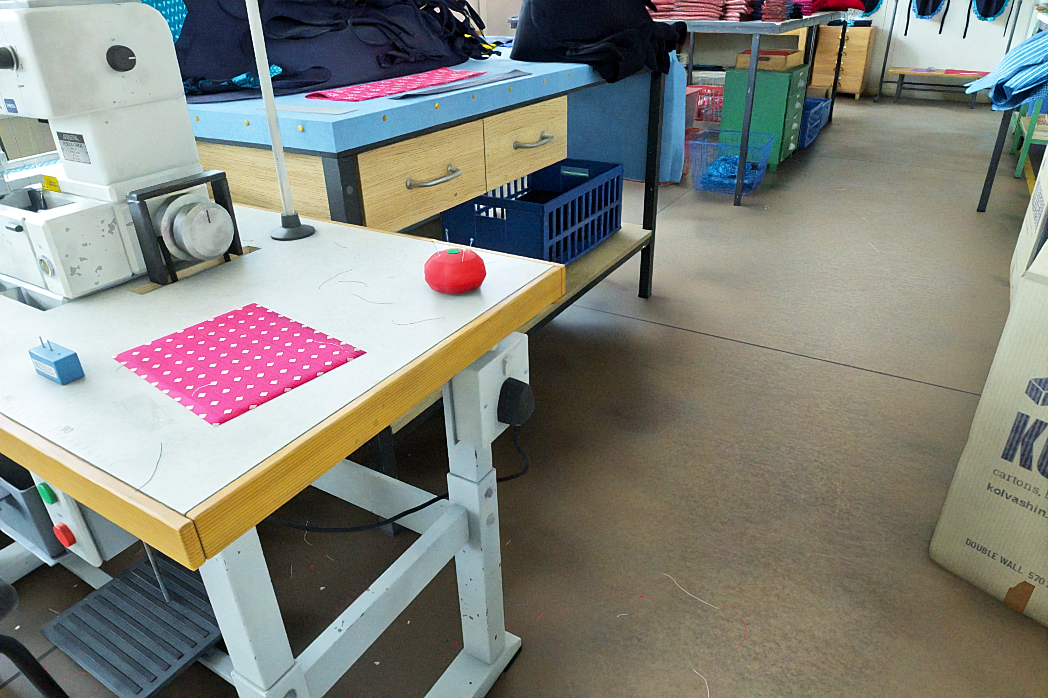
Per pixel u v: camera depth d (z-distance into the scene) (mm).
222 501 478
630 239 2389
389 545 1479
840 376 2071
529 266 862
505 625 1288
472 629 1132
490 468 995
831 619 1282
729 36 7658
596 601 1334
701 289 2672
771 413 1901
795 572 1388
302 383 616
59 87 718
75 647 1162
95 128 764
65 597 1355
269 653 676
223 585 622
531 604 1331
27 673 847
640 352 2228
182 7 1354
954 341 2256
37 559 1407
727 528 1505
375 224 1228
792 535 1481
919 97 6963
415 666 1211
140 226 797
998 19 6368
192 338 700
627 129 2419
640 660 1214
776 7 3171
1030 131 3972
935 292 2612
